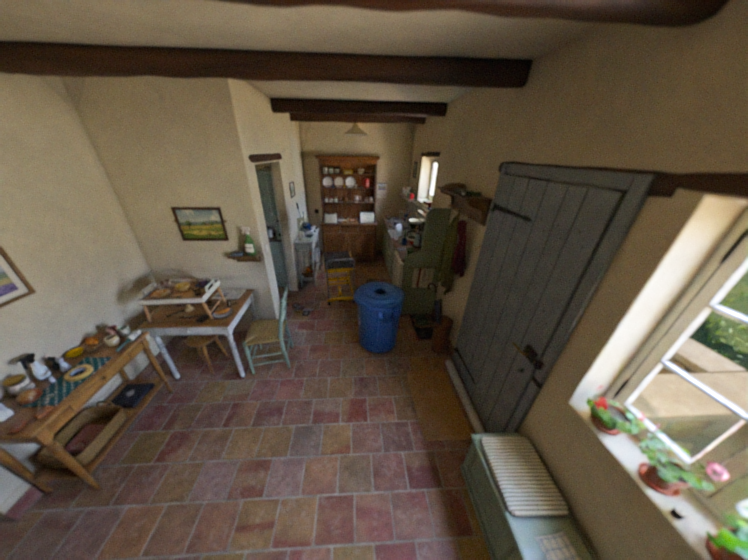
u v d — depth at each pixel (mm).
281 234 3752
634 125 1023
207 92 1940
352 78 1595
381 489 1762
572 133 1310
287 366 2750
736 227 867
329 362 2810
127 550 1479
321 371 2694
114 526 1573
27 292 1649
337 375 2649
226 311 2350
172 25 1221
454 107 2802
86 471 1647
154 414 2235
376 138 4600
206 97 1955
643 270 997
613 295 1113
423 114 3044
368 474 1842
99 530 1555
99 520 1596
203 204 2349
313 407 2317
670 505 959
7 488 1552
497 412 1960
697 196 839
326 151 4665
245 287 2811
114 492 1727
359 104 2944
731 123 762
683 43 870
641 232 1002
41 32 1320
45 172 1762
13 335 1586
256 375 2636
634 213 1007
